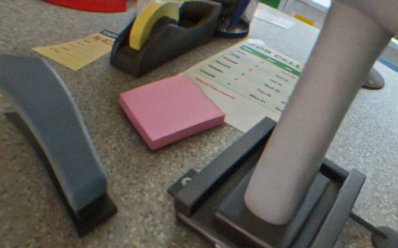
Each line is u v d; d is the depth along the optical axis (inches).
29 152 6.38
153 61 10.97
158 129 8.92
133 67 10.25
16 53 8.52
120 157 8.13
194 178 7.68
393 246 10.34
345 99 6.35
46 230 5.46
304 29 21.50
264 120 10.46
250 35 17.26
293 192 7.54
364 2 4.80
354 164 12.73
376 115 16.46
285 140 6.87
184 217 7.53
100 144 7.99
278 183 7.39
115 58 10.18
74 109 6.00
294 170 7.17
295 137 6.76
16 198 5.52
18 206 5.43
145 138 8.79
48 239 5.37
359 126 14.92
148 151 8.79
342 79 6.00
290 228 8.19
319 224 9.24
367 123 15.45
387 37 5.57
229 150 8.86
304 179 7.42
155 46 10.46
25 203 5.55
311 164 7.20
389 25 5.04
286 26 20.47
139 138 8.93
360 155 13.33
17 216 5.30
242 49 15.52
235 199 8.03
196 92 10.89
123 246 6.57
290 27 20.65
